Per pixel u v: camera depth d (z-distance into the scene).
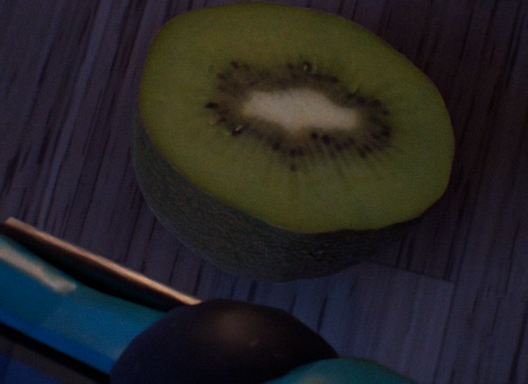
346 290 0.276
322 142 0.246
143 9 0.289
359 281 0.277
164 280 0.277
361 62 0.261
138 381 0.073
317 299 0.276
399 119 0.255
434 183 0.248
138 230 0.279
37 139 0.283
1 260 0.082
